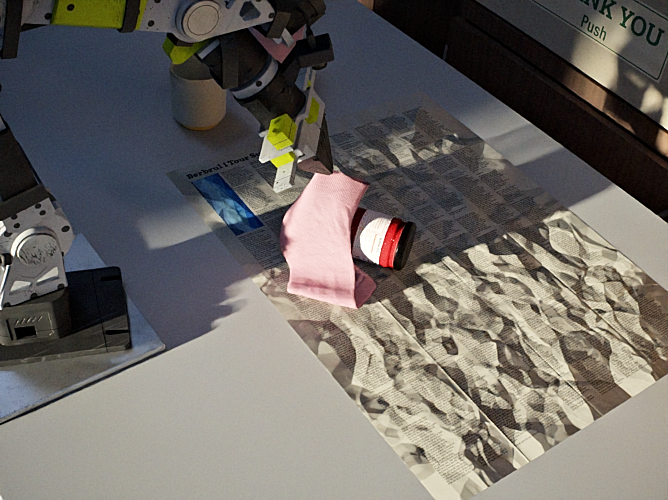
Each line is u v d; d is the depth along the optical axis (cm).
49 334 94.9
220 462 88.6
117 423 90.8
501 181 126.2
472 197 123.0
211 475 87.4
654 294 112.0
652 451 93.9
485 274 112.0
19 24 69.5
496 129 135.7
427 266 112.1
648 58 134.3
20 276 88.1
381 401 96.0
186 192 118.5
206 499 85.3
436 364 100.5
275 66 90.3
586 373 101.3
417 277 110.5
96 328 97.4
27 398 90.8
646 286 112.9
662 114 136.2
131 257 108.7
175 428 91.1
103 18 74.4
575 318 107.7
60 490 84.4
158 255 109.4
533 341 104.3
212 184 120.2
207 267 108.6
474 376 99.7
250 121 131.6
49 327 94.2
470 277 111.3
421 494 87.9
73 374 93.7
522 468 91.1
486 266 113.0
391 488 88.1
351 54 148.2
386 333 103.3
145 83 136.8
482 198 123.0
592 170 130.3
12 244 85.7
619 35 137.4
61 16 72.0
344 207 104.3
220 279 107.3
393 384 97.9
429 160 128.3
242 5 81.6
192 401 93.8
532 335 105.0
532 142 134.1
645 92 137.4
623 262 115.9
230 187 120.0
